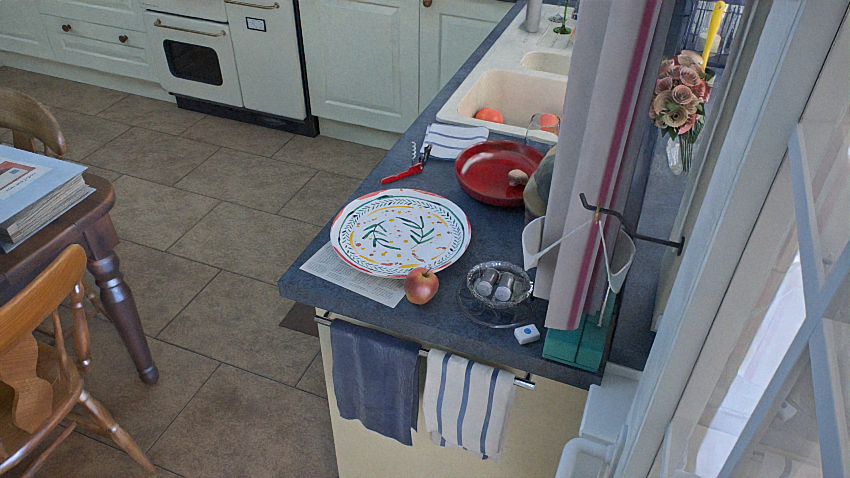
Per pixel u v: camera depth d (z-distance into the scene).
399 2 2.701
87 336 1.499
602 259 0.932
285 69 3.064
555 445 1.249
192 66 3.574
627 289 1.100
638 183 1.431
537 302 1.101
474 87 1.811
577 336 0.997
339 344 1.214
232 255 2.609
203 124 3.466
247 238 2.697
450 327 1.079
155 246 2.649
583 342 0.987
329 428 1.969
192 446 1.915
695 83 1.233
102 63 3.592
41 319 1.281
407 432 1.302
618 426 0.952
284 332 2.280
